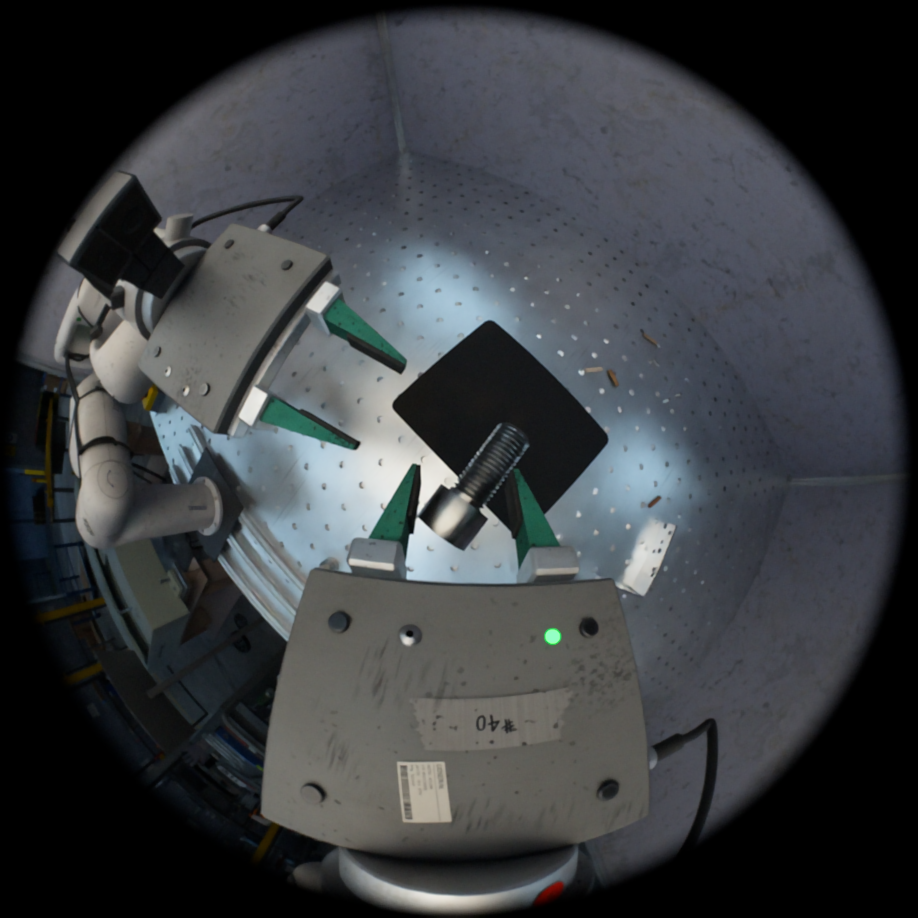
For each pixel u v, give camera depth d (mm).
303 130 244
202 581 896
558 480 429
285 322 103
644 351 449
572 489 432
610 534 427
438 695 50
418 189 483
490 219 472
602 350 449
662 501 430
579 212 462
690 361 449
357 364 448
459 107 279
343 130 317
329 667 52
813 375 209
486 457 133
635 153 208
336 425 441
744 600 403
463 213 474
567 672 54
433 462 436
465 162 485
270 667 757
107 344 73
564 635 63
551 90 147
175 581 717
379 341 115
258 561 425
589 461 431
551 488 429
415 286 458
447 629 65
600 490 432
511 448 132
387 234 470
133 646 444
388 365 127
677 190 223
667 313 457
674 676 398
